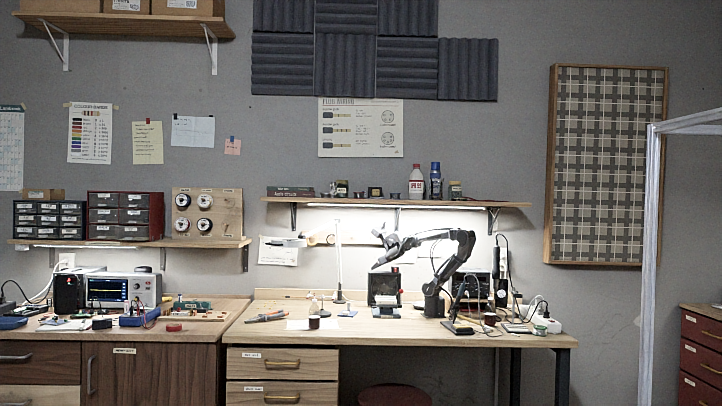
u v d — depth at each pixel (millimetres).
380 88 2342
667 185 2411
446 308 2168
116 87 2334
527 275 2404
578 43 2385
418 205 2201
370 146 2367
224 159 2354
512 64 2379
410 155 2376
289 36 2306
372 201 2131
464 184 2386
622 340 2423
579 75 2329
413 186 2176
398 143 2367
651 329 1063
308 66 2325
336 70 2332
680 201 2415
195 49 2339
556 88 2317
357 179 2373
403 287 2390
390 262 2386
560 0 2378
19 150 2328
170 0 2112
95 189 2342
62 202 2099
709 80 2405
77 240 2079
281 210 2367
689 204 2416
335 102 2360
